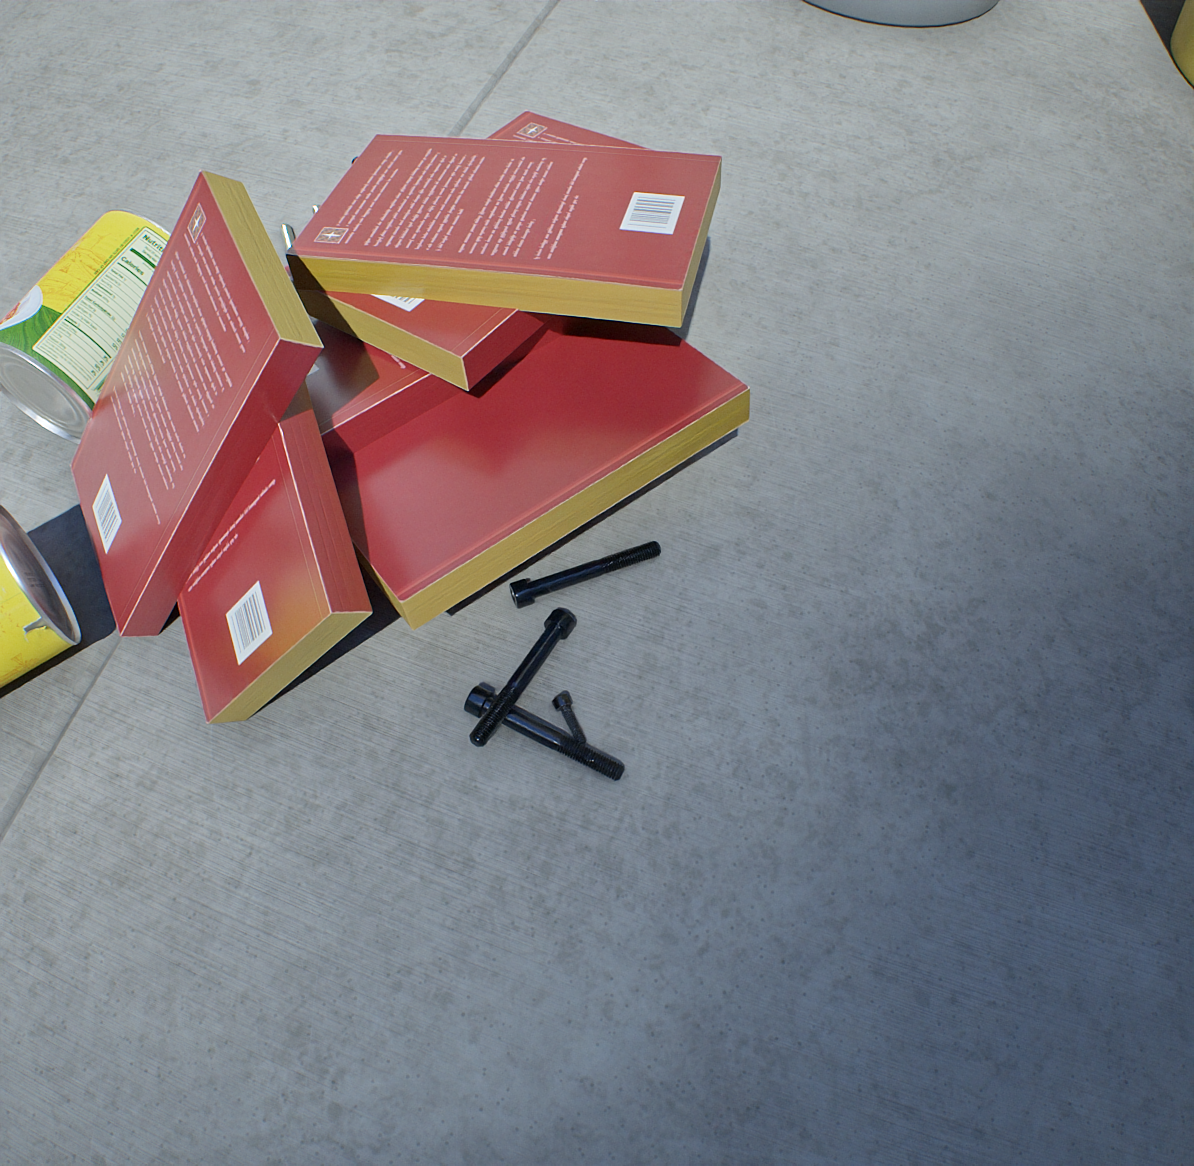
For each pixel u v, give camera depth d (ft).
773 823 1.318
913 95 2.112
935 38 2.233
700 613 1.470
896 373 1.706
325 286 1.382
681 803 1.330
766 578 1.501
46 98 2.089
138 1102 1.126
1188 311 1.808
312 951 1.225
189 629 1.360
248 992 1.197
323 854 1.286
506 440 1.350
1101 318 1.789
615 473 1.298
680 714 1.392
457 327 1.320
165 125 2.027
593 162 1.453
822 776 1.351
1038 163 2.010
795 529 1.545
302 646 1.187
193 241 1.245
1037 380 1.708
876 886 1.279
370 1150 1.113
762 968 1.227
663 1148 1.122
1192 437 1.656
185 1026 1.173
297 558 1.172
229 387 1.171
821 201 1.922
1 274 1.805
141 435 1.340
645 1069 1.166
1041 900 1.270
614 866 1.287
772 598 1.485
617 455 1.310
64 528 1.524
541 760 1.356
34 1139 1.097
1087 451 1.634
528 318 1.366
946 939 1.245
